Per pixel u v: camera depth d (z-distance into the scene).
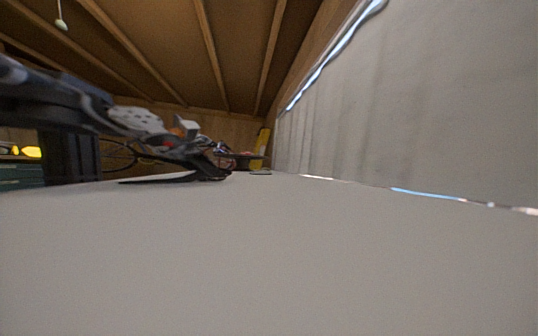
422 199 0.157
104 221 0.075
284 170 0.861
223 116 1.775
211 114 1.729
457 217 0.099
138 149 1.563
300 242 0.060
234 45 0.798
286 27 0.685
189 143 0.163
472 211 0.115
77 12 0.645
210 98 1.450
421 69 0.214
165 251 0.051
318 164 0.469
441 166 0.182
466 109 0.168
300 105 0.640
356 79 0.329
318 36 0.588
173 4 0.601
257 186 0.217
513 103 0.139
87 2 0.573
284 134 0.881
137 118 0.175
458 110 0.173
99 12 0.620
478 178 0.157
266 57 0.834
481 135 0.157
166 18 0.660
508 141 0.140
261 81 1.073
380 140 0.259
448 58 0.181
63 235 0.060
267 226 0.075
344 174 0.350
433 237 0.068
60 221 0.073
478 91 0.161
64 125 0.157
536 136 0.126
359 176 0.308
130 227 0.069
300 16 0.633
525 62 0.135
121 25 0.700
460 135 0.171
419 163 0.202
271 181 0.293
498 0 0.152
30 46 0.849
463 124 0.170
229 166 1.569
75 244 0.054
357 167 0.325
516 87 0.138
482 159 0.155
